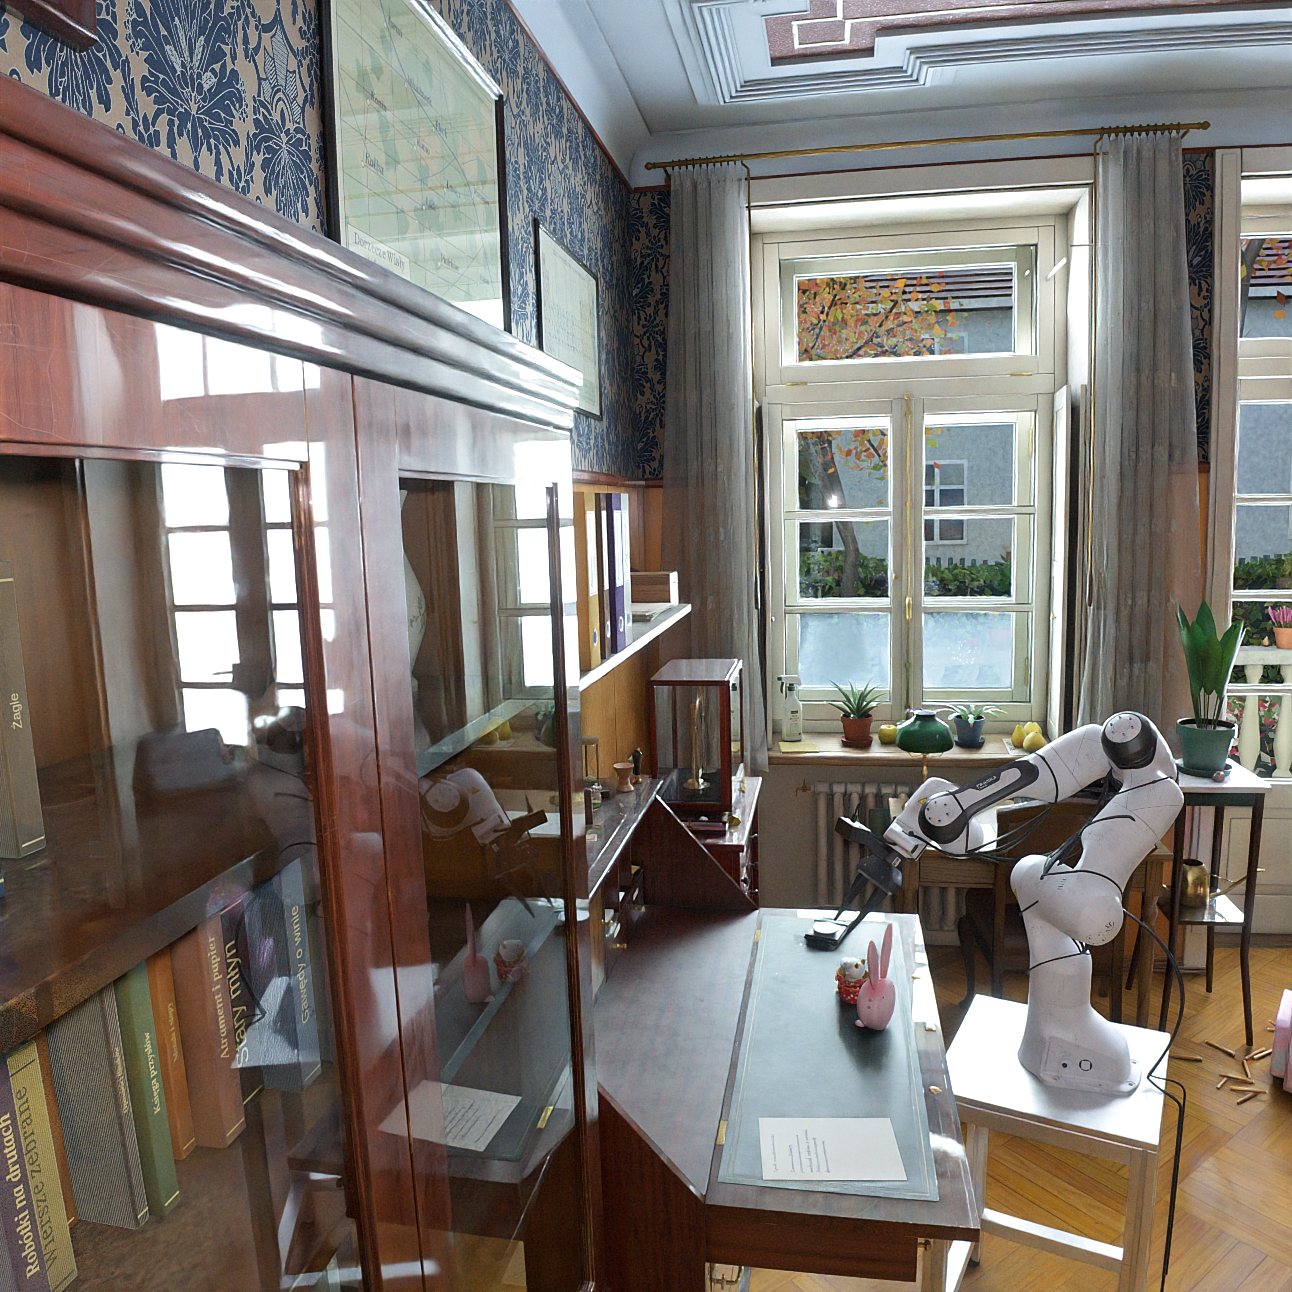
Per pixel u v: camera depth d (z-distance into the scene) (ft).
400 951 2.243
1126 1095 5.502
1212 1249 6.928
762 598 12.458
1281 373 11.094
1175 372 10.445
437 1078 2.442
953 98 9.961
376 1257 2.102
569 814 3.749
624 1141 4.380
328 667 1.933
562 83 8.244
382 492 2.170
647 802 7.085
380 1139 2.122
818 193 10.776
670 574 9.020
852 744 11.902
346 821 2.000
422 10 5.368
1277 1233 7.029
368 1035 2.078
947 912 11.737
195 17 3.437
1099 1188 7.688
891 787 11.768
